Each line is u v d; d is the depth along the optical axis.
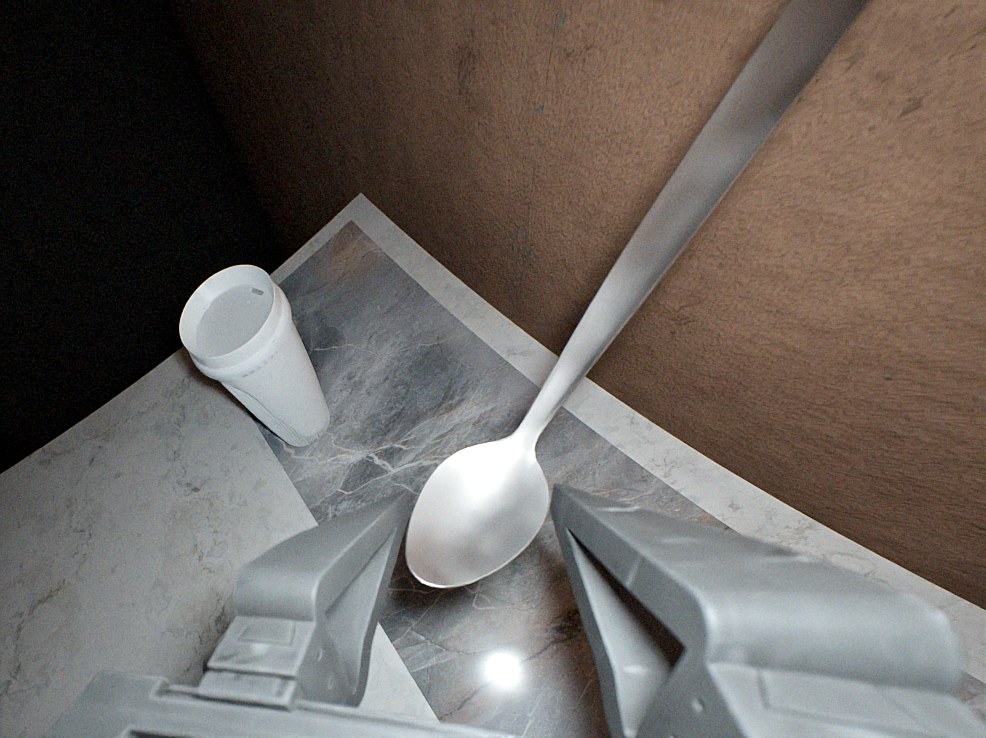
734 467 0.362
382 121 0.503
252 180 1.201
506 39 0.329
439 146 0.438
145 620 0.410
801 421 0.302
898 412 0.265
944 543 0.294
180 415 0.497
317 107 0.626
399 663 0.316
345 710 0.070
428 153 0.458
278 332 0.297
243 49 0.762
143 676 0.081
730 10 0.234
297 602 0.080
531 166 0.357
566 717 0.271
